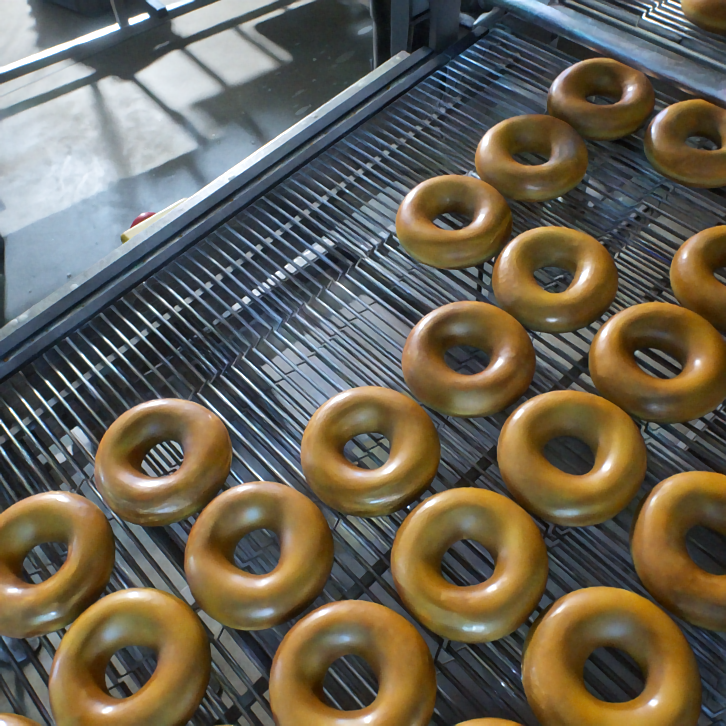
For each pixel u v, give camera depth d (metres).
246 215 0.631
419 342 0.483
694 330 0.468
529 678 0.371
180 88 2.416
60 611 0.414
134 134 2.268
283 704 0.372
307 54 2.522
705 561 0.600
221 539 0.428
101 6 2.735
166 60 2.523
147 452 0.483
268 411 0.571
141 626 0.402
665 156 0.562
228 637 1.329
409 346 0.486
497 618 0.385
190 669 0.388
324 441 0.453
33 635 0.417
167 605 0.407
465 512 0.417
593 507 0.414
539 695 0.364
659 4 0.698
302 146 0.640
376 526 0.447
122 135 2.267
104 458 0.461
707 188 0.565
